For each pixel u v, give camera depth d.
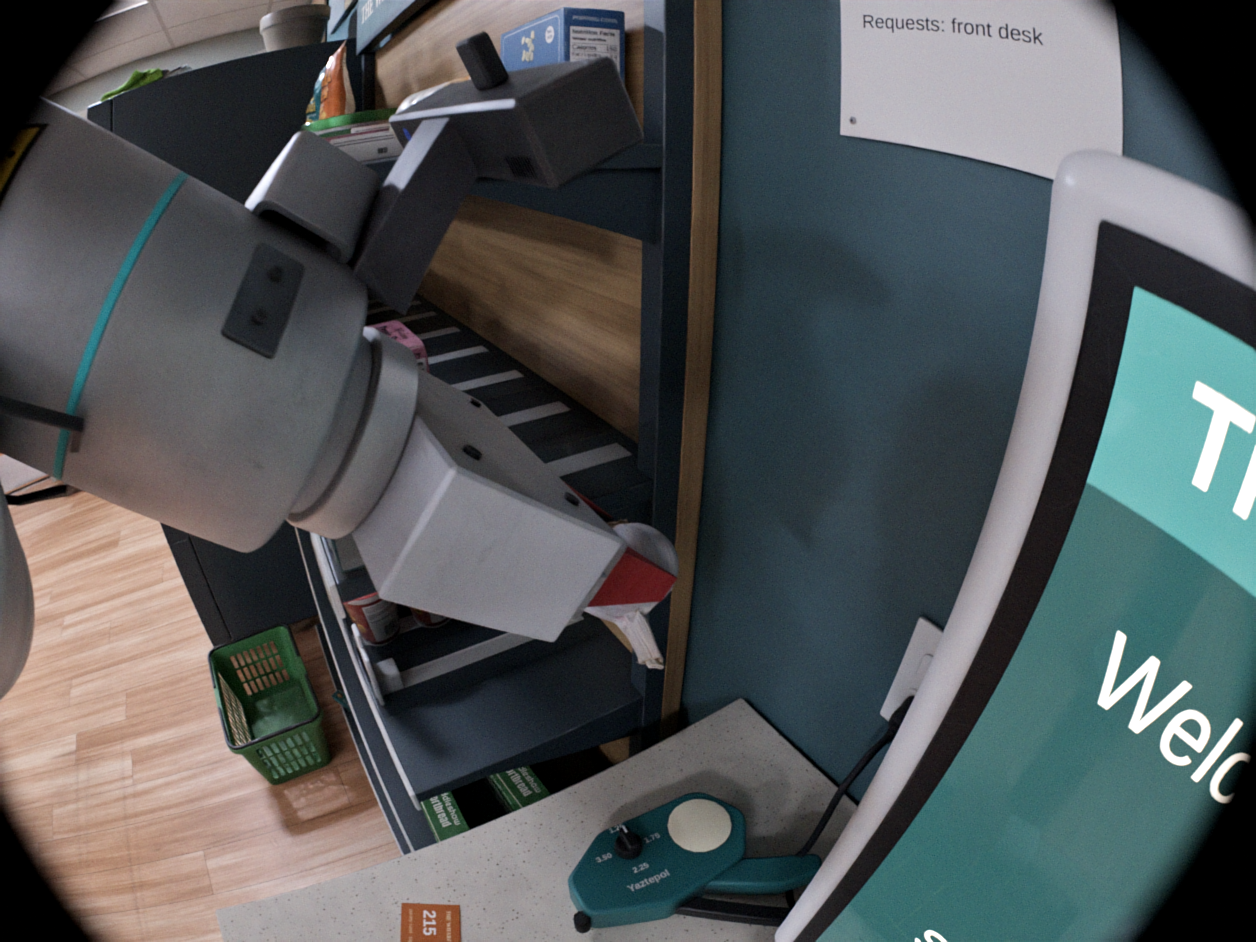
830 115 0.377
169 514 0.143
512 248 0.801
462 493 0.169
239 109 1.182
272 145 1.288
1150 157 0.193
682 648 0.749
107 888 0.978
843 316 0.435
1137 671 0.089
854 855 0.188
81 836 1.086
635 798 0.564
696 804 0.511
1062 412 0.100
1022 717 0.118
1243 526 0.064
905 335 0.392
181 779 1.391
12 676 0.121
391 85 1.121
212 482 0.139
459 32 0.767
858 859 0.184
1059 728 0.109
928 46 0.282
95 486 0.126
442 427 0.195
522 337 0.847
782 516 0.556
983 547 0.128
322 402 0.150
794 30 0.367
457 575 0.181
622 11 0.439
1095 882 0.096
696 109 0.445
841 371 0.453
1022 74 0.238
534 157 0.136
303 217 0.152
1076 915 0.100
